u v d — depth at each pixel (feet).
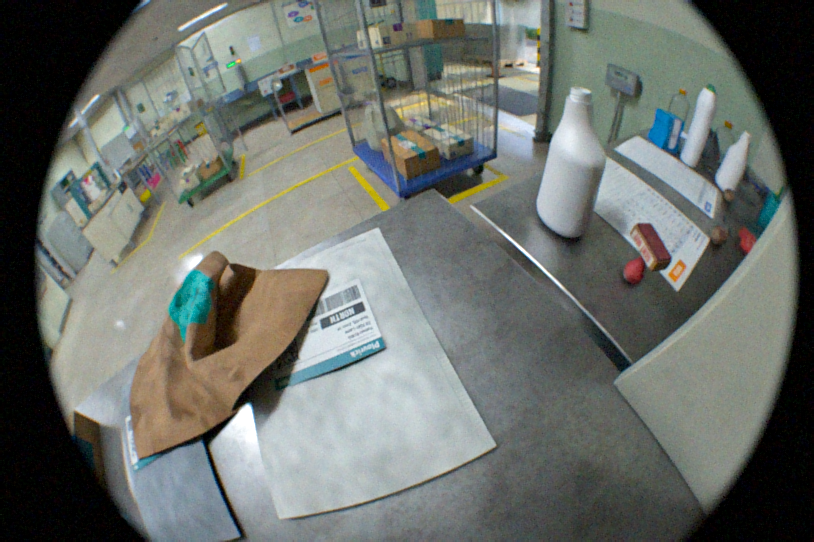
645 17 2.106
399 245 0.977
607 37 3.174
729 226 1.019
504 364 0.664
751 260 0.164
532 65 14.439
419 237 0.989
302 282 0.809
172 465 0.450
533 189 1.398
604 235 1.130
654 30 2.155
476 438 0.531
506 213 1.299
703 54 1.566
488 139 6.909
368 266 0.853
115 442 0.490
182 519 0.335
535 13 23.518
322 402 0.594
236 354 0.605
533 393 0.602
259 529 0.410
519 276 0.827
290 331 0.687
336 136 8.494
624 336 0.817
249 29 8.699
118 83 7.827
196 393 0.604
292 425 0.555
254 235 5.635
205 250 5.687
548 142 6.559
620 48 3.105
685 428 0.328
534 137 6.580
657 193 1.279
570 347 0.657
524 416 0.570
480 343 0.711
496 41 3.373
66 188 6.669
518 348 0.684
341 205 5.752
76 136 7.375
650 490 0.345
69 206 6.845
